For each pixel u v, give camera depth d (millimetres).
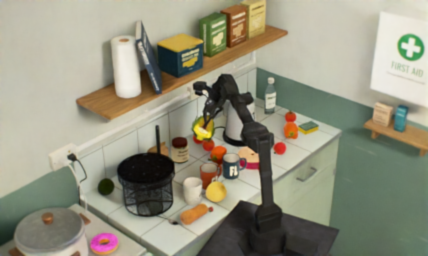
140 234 2397
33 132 2325
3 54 2114
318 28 2942
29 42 2177
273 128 3099
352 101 2974
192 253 2420
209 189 2537
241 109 2255
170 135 2942
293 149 2926
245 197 2600
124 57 2337
